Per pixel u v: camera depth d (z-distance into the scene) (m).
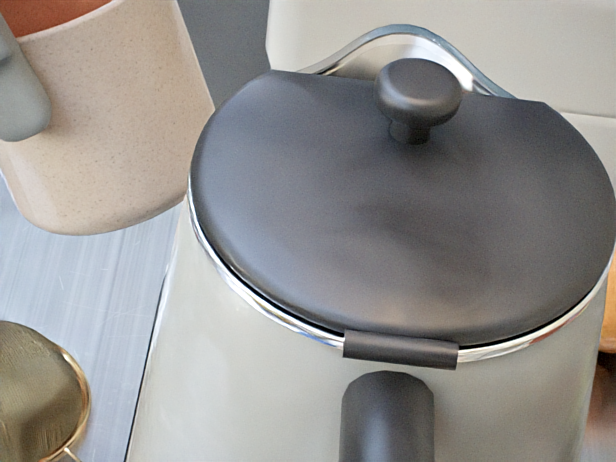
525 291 0.403
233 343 0.417
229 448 0.435
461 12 0.789
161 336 0.459
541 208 0.424
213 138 0.436
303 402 0.411
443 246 0.408
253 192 0.418
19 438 0.610
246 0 1.270
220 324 0.419
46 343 0.637
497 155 0.436
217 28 1.290
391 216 0.413
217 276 0.415
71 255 0.707
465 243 0.410
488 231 0.414
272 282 0.399
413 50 0.495
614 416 0.670
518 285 0.404
